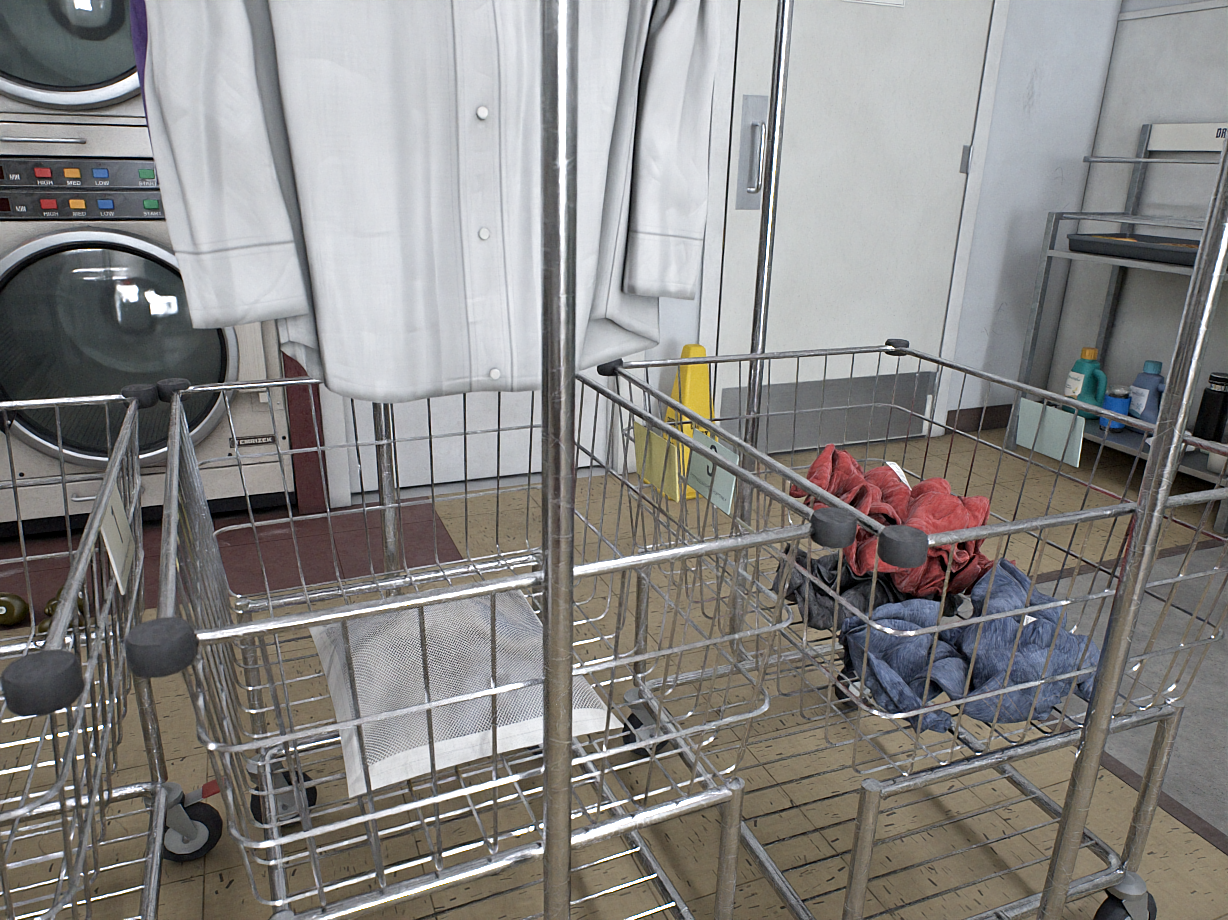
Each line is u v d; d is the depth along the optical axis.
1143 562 0.854
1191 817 1.484
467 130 0.738
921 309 3.261
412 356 0.778
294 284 0.714
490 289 0.787
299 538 2.448
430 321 0.777
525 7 0.741
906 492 1.189
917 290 3.226
